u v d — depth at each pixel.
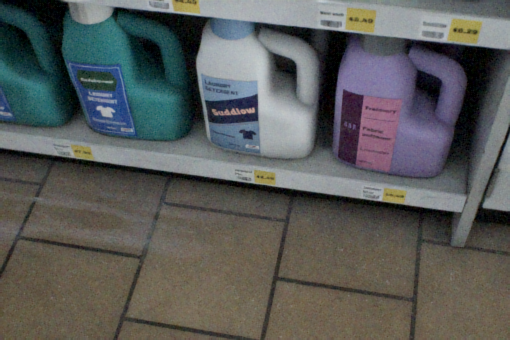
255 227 1.110
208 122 0.999
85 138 1.064
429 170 0.979
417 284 1.042
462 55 0.988
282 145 0.997
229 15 0.797
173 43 0.933
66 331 1.015
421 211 1.113
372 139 0.948
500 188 0.948
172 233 1.107
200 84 0.941
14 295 1.051
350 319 1.013
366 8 0.752
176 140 1.057
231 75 0.905
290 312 1.022
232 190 1.153
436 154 0.951
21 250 1.097
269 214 1.123
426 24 0.753
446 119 0.930
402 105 0.894
